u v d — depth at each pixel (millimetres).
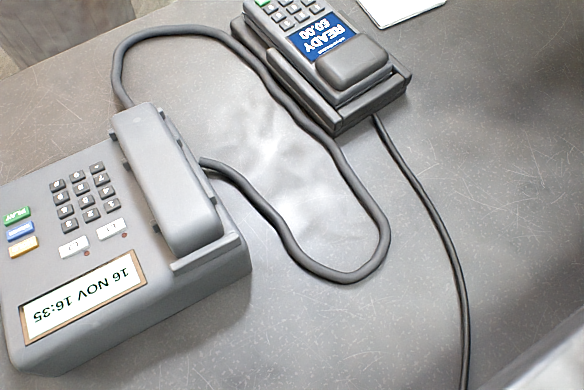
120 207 433
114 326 383
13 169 506
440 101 544
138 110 462
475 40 584
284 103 534
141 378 417
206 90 551
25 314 375
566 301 447
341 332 434
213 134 525
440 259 464
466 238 473
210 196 413
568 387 176
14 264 409
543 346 196
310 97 506
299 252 455
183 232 370
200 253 377
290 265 461
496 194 494
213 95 548
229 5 608
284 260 463
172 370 420
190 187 390
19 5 1173
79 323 367
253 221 481
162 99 545
